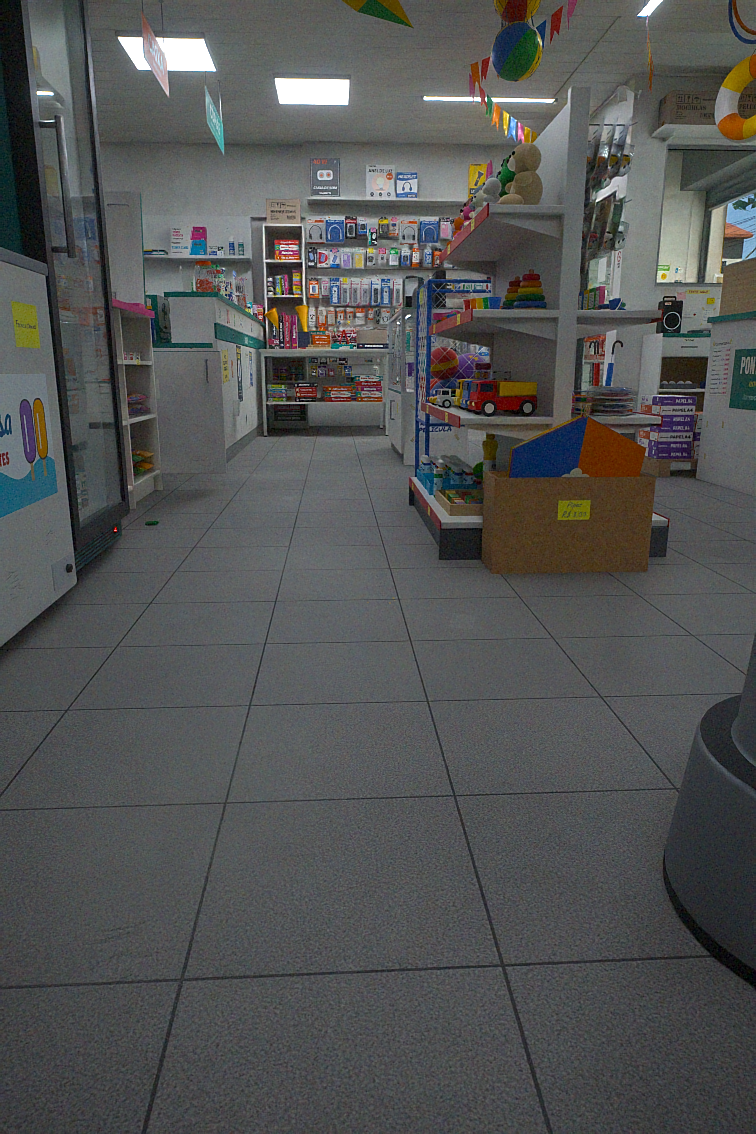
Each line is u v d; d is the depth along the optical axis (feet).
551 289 8.300
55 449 6.549
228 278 27.486
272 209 25.497
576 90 7.373
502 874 3.206
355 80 20.616
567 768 4.057
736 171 24.959
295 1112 2.180
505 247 9.815
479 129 24.834
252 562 8.376
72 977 2.664
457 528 8.444
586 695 4.964
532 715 4.678
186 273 27.362
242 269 27.438
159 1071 2.307
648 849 3.373
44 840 3.437
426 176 26.662
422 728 4.508
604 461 7.659
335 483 14.155
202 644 5.883
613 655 5.657
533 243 9.011
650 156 20.616
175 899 3.055
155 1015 2.507
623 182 21.029
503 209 7.605
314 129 24.835
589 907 3.010
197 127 24.630
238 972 2.686
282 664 5.485
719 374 13.849
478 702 4.860
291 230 26.400
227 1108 2.192
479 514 8.736
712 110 19.659
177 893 3.090
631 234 21.086
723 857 2.718
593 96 21.826
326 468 16.289
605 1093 2.237
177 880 3.169
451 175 26.701
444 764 4.098
